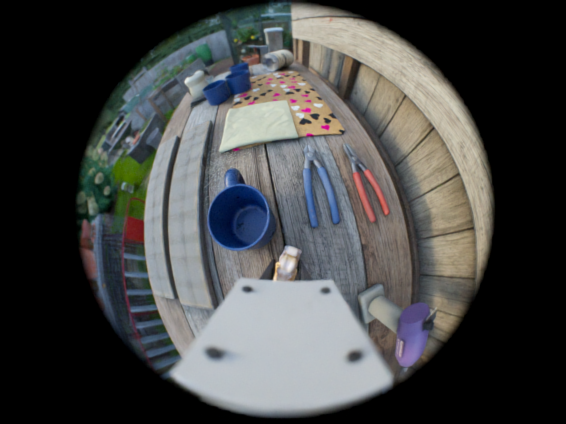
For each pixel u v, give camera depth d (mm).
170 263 225
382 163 268
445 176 187
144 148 1185
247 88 343
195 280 201
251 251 235
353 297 204
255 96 341
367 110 450
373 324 180
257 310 54
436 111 65
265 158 279
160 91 1126
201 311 204
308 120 298
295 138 289
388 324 105
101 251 403
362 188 239
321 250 231
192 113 359
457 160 64
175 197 244
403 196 398
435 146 193
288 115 301
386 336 162
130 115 1210
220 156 287
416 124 233
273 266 165
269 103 319
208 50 1952
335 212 232
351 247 229
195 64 1550
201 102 370
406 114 253
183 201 240
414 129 252
